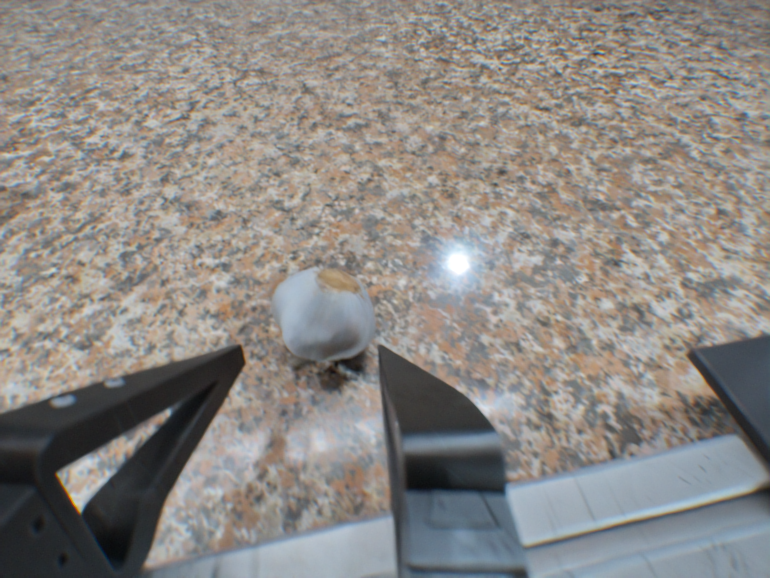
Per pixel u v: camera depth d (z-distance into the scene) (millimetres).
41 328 198
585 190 258
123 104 348
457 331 192
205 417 121
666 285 207
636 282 209
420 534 59
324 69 385
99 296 210
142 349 189
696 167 272
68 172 283
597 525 107
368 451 157
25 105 350
